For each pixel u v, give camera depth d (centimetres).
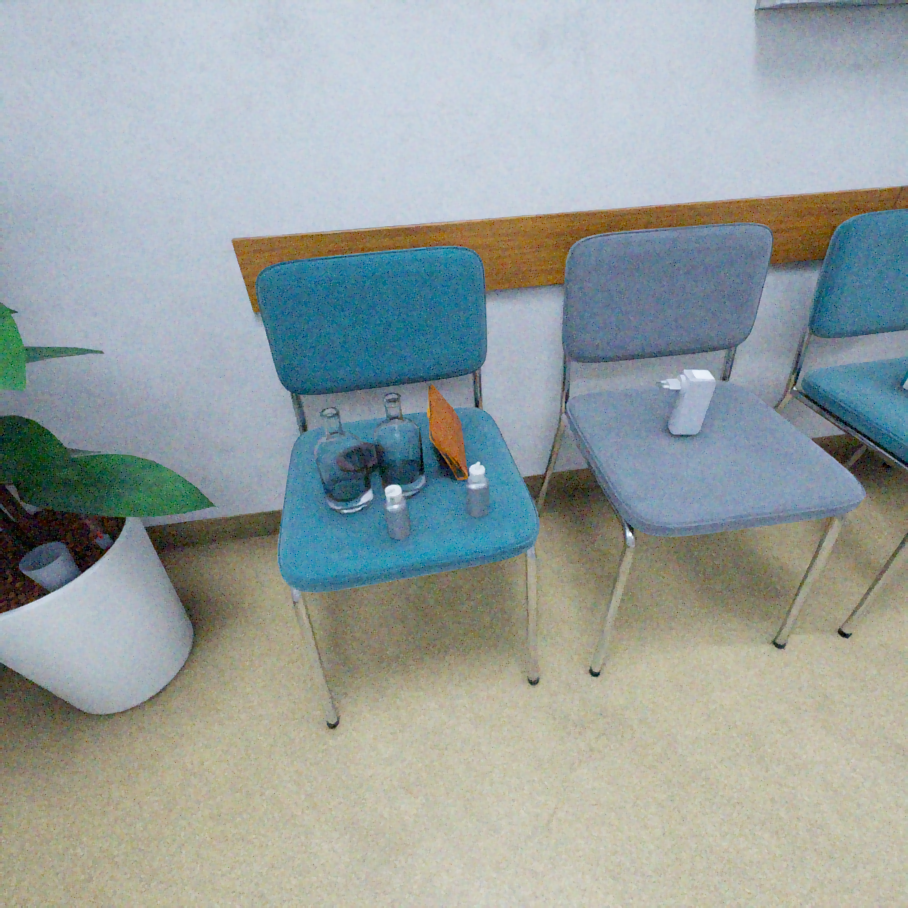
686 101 92.0
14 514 81.6
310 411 121.4
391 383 102.1
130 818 89.3
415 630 117.8
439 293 94.5
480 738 97.8
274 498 137.1
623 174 98.3
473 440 98.0
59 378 106.3
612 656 110.5
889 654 108.2
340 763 95.2
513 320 114.6
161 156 84.8
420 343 98.6
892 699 100.5
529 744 96.5
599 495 153.3
